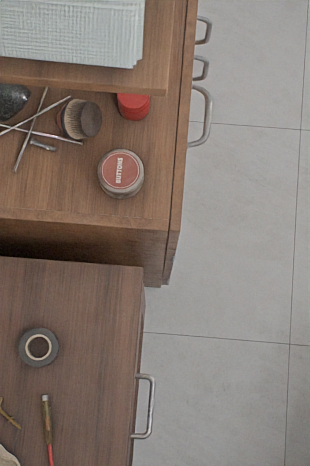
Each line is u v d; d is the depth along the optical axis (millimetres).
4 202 1226
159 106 1254
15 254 1648
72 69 632
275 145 2177
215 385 2065
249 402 2059
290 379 2070
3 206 1225
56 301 1280
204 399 2059
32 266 1289
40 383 1258
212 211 2144
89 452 1241
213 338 2086
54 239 1400
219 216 2142
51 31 596
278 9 2244
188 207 2145
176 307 2099
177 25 1278
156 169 1237
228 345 2083
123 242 1372
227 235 2133
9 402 1253
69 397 1255
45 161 1237
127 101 1191
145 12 641
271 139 2180
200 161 2168
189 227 2136
